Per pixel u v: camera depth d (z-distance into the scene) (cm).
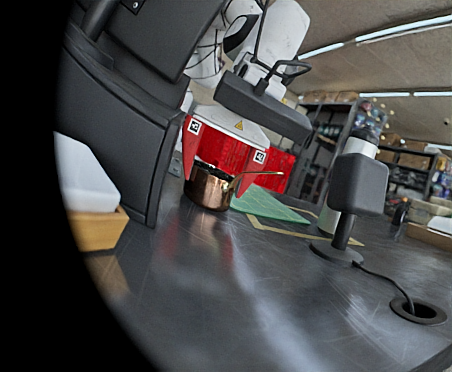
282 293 16.4
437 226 93.9
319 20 254.1
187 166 23.0
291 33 33.5
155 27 15.9
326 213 45.5
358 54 304.9
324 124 389.8
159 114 12.8
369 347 13.1
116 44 14.0
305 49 333.3
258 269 18.5
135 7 12.1
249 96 20.7
